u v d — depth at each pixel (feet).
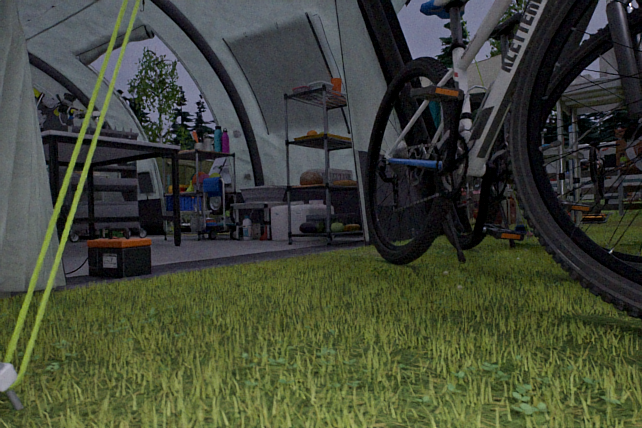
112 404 1.557
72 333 2.579
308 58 11.540
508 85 3.655
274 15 11.508
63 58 16.804
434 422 1.346
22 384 1.765
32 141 4.063
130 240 5.006
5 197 3.750
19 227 3.888
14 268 3.813
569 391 1.541
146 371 1.887
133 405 1.513
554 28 2.904
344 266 5.462
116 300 3.533
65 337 2.494
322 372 1.682
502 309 2.657
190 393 1.633
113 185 15.447
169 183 46.551
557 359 1.818
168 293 3.878
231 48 13.269
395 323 2.423
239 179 16.368
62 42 15.819
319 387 1.649
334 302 3.240
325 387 1.648
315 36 11.042
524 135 2.931
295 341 2.160
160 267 5.934
